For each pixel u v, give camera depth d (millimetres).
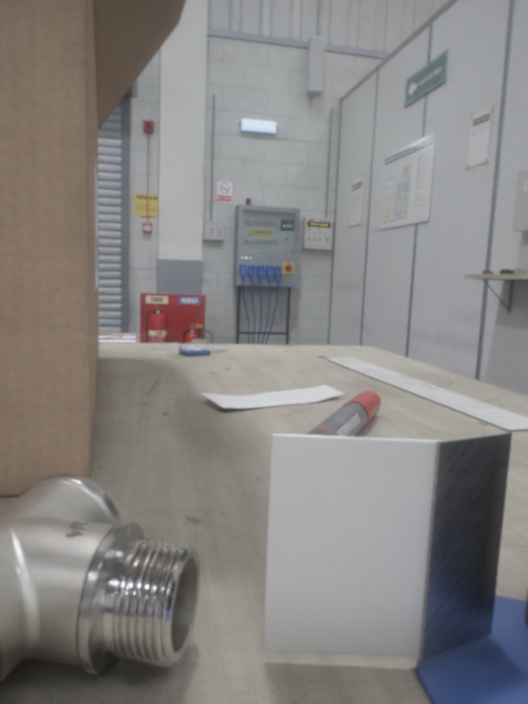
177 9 562
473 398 459
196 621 148
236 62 5337
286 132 5534
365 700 122
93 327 323
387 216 4495
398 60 4342
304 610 131
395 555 129
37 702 118
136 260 5397
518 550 195
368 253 4891
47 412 223
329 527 128
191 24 4832
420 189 3959
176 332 5138
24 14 201
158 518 209
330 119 5589
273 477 127
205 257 5536
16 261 212
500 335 3067
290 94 5490
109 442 301
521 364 2894
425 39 3923
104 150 5146
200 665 131
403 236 4231
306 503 127
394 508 127
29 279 214
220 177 5458
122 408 378
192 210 5057
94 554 121
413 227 4074
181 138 4948
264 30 5356
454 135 3543
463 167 3439
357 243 5147
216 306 5630
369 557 129
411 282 4089
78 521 135
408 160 4144
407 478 126
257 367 575
